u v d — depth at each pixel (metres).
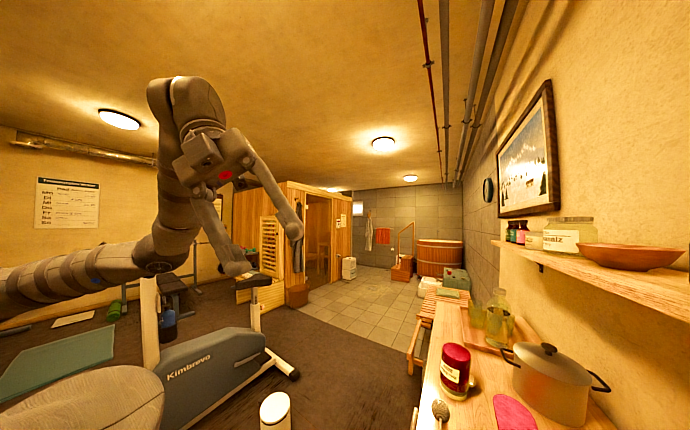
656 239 0.281
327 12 0.756
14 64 0.882
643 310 0.297
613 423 0.333
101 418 0.080
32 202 1.643
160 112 0.189
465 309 0.905
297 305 2.525
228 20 0.772
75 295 0.262
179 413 0.785
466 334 0.691
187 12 0.722
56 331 1.536
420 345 1.707
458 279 2.617
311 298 2.898
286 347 1.656
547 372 0.364
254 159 0.212
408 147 2.330
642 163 0.302
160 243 0.293
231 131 0.198
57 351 1.284
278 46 0.926
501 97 1.100
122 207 2.284
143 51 0.889
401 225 4.796
